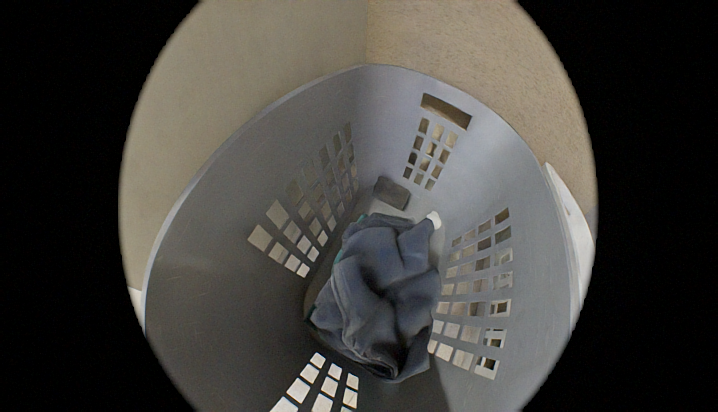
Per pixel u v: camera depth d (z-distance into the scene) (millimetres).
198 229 73
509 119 184
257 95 126
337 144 361
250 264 135
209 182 76
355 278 155
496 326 94
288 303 210
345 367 184
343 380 148
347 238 228
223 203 92
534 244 88
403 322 149
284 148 138
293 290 227
